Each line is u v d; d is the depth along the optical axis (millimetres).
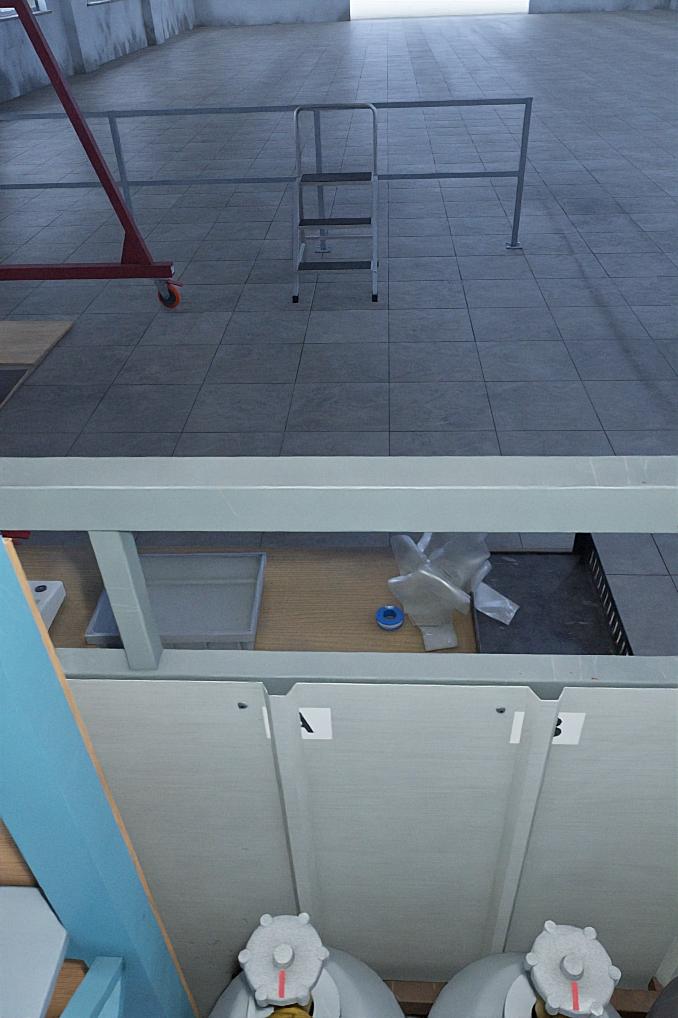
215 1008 735
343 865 808
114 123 5179
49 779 456
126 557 561
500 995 662
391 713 644
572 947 566
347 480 508
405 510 511
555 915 854
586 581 1453
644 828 734
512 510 507
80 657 653
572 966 551
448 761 682
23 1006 550
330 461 528
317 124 5119
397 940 913
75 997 564
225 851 802
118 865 562
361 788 716
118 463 536
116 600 587
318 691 631
